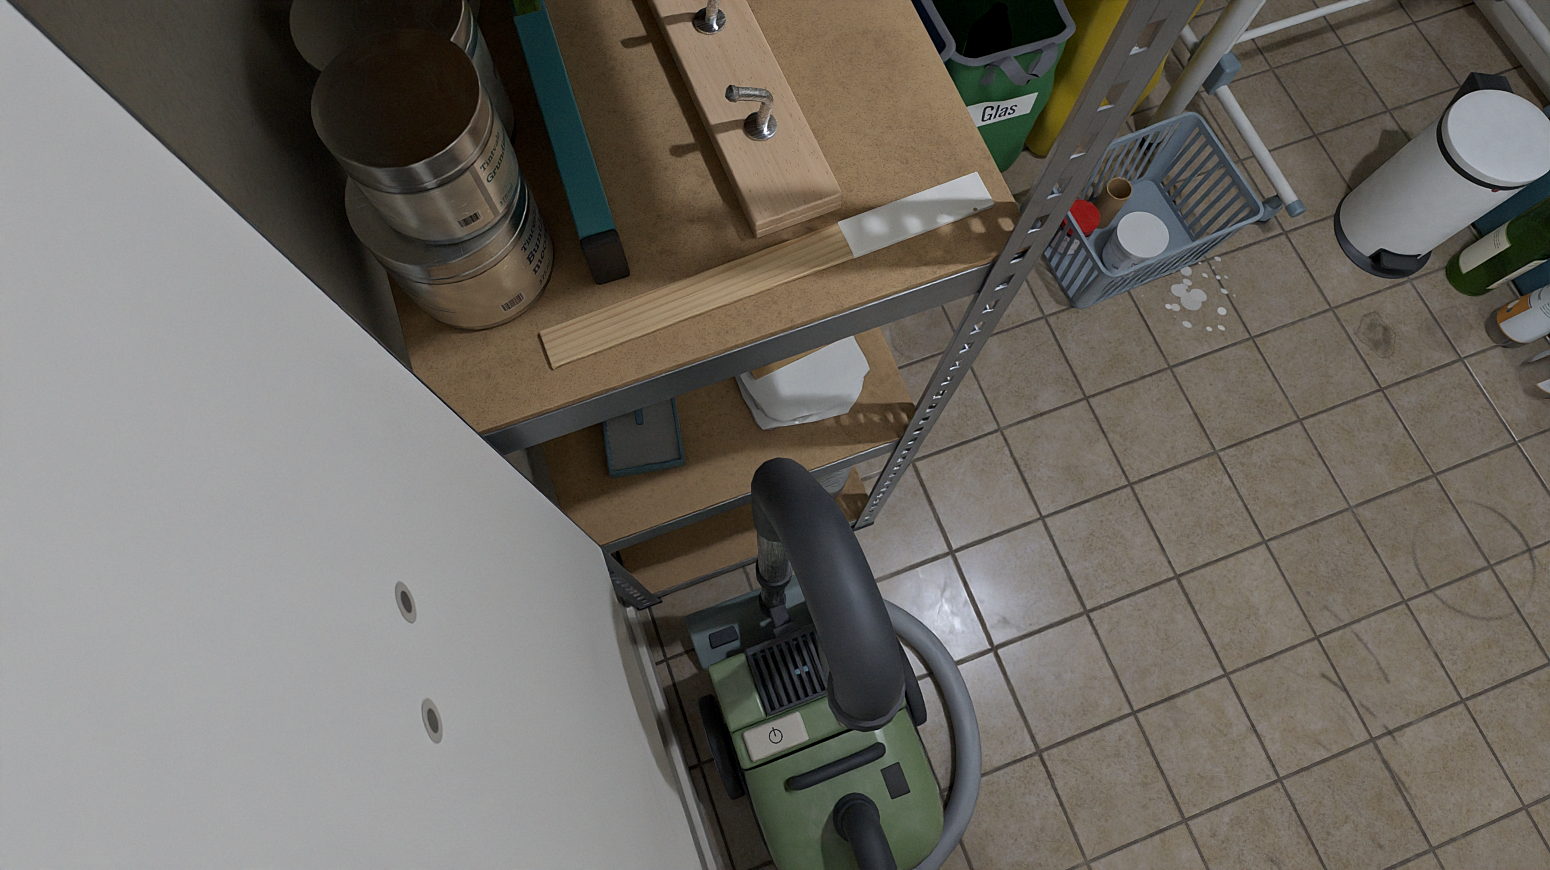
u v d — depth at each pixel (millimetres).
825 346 927
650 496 909
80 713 126
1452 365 1521
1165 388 1504
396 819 211
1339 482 1456
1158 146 1644
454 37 464
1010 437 1476
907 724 1147
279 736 174
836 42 597
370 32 463
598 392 521
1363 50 1721
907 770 1118
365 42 406
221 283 219
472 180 417
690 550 1334
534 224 494
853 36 599
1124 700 1349
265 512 200
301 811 172
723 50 573
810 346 576
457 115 395
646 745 648
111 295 170
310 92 591
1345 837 1292
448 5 469
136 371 169
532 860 300
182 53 400
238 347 216
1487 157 1323
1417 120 1673
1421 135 1414
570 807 374
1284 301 1556
